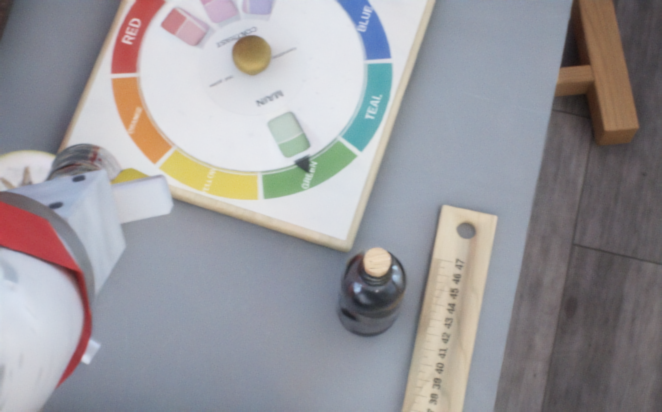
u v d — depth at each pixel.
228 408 0.916
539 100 0.996
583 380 1.754
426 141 0.982
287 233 0.949
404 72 0.984
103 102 0.968
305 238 0.947
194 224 0.957
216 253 0.951
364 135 0.967
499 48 1.008
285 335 0.934
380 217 0.963
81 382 0.919
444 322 0.935
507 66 1.004
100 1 1.009
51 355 0.497
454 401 0.918
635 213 1.829
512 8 1.019
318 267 0.950
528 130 0.988
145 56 0.978
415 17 0.998
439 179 0.974
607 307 1.786
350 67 0.981
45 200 0.628
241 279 0.945
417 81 0.997
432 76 0.999
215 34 0.985
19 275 0.500
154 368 0.923
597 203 1.832
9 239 0.516
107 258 0.638
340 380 0.925
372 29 0.993
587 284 1.795
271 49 0.983
